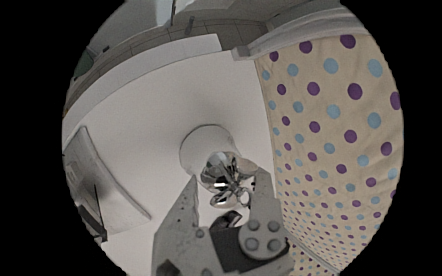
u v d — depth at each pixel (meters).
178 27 0.593
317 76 0.088
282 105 0.153
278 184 0.260
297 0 0.409
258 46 0.116
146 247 0.133
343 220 0.100
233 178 0.091
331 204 0.124
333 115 0.091
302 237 0.244
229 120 0.160
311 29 0.053
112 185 0.085
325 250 0.147
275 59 0.122
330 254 0.126
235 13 0.656
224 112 0.153
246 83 0.158
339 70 0.064
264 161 0.222
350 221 0.086
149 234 0.134
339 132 0.091
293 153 0.174
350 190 0.089
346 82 0.063
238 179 0.089
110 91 0.076
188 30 0.593
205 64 0.123
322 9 0.351
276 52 0.114
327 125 0.102
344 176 0.096
